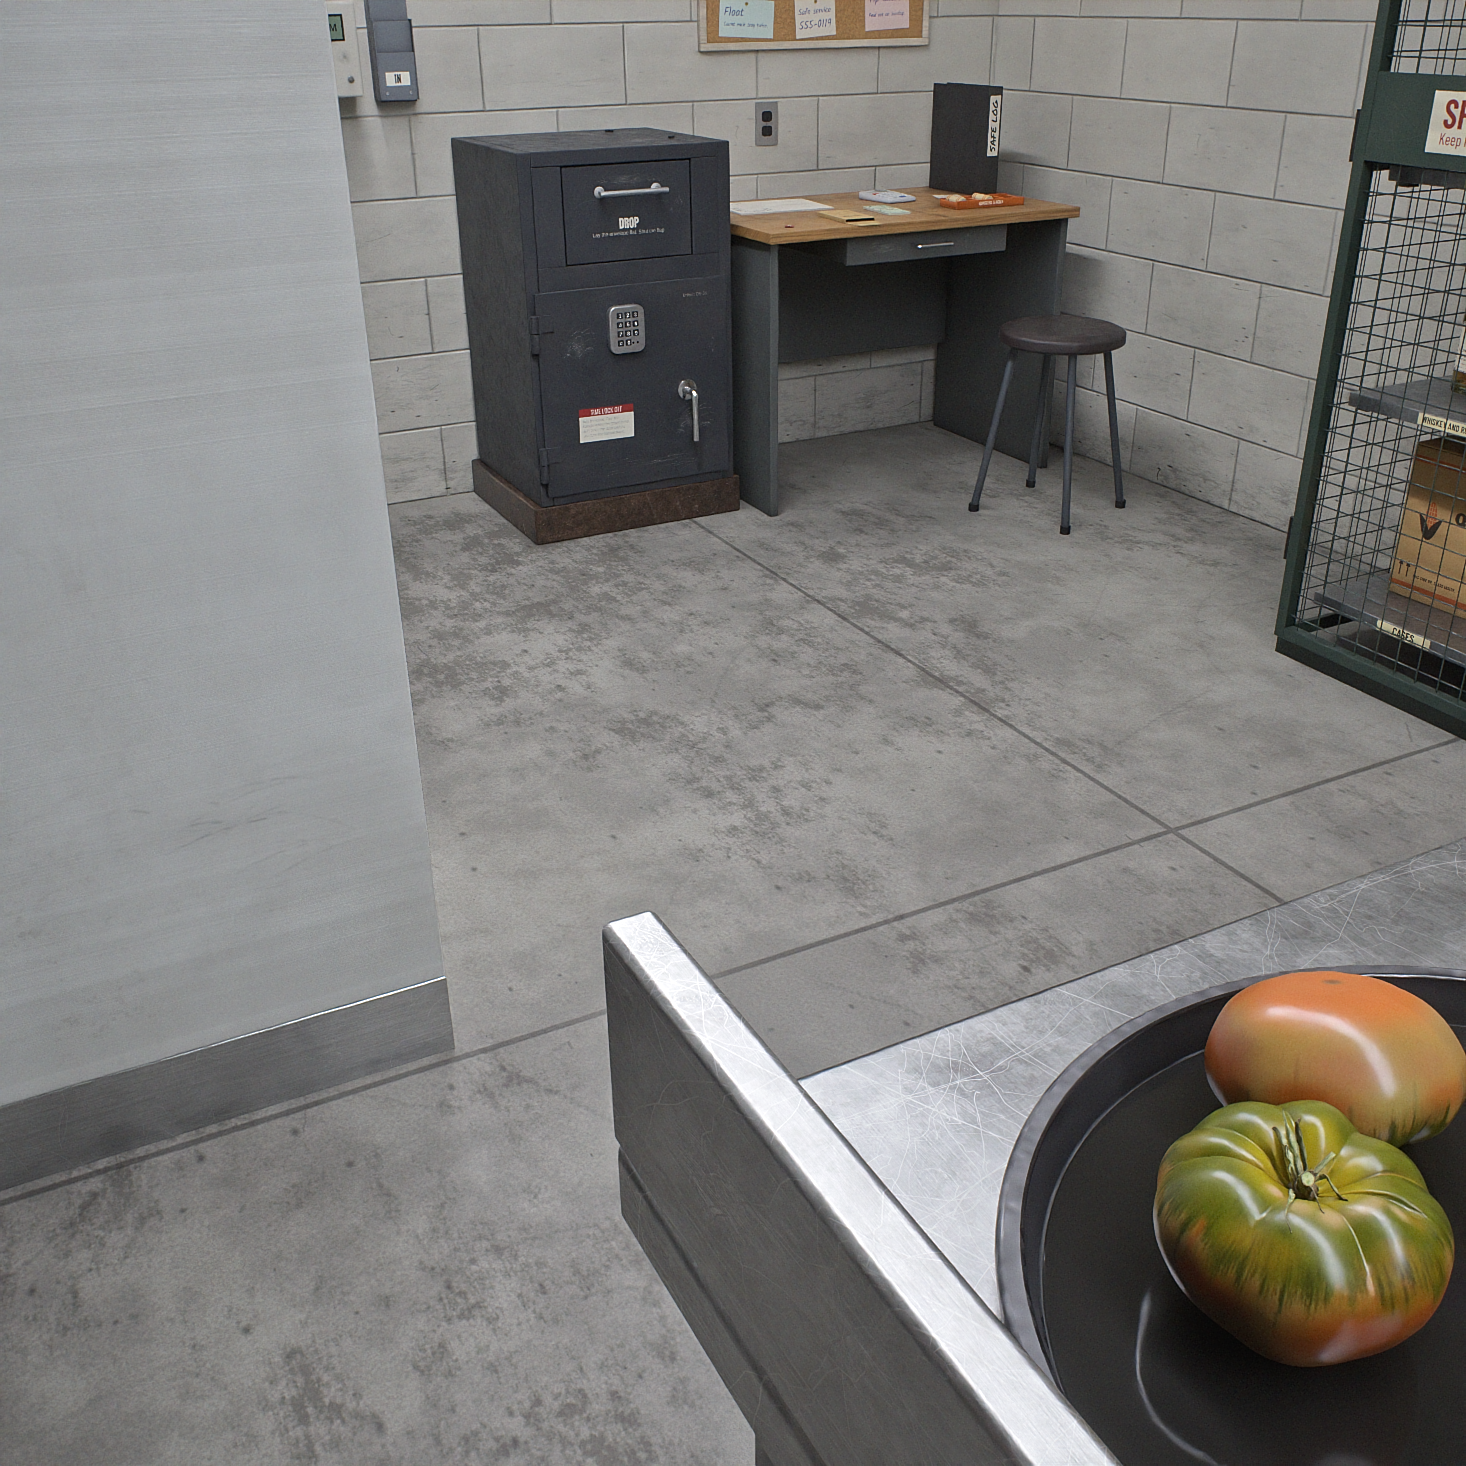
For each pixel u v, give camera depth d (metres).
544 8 3.810
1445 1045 0.508
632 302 3.674
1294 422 3.758
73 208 1.400
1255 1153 0.466
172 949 1.757
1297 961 0.657
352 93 3.558
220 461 1.557
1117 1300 0.480
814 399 4.660
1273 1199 0.446
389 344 3.970
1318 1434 0.433
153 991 1.767
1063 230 4.095
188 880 1.731
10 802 1.597
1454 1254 0.494
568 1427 1.476
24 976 1.684
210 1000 1.808
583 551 3.790
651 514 3.950
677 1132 0.486
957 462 4.469
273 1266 1.667
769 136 4.233
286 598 1.650
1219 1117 0.484
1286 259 3.667
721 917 2.288
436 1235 1.707
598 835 2.514
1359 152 2.689
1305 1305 0.424
